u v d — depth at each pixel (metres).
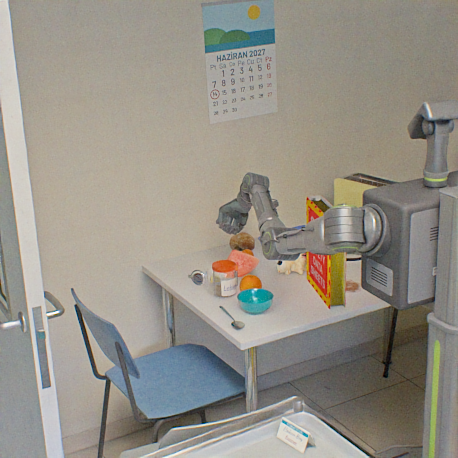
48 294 2.170
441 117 2.161
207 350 3.127
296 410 1.964
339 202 3.409
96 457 3.264
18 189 1.883
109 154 3.022
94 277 3.133
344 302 2.756
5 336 2.279
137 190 3.116
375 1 3.388
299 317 2.704
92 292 3.147
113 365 3.282
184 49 3.046
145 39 2.963
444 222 2.107
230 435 1.893
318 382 3.724
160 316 3.322
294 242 2.432
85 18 2.839
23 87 2.805
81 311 2.763
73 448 3.295
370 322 3.883
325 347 3.793
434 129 2.192
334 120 3.458
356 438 3.315
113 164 3.040
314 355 3.774
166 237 3.233
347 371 3.804
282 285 2.944
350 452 1.796
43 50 2.802
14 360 2.237
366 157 3.594
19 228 1.910
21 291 1.998
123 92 2.980
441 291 2.169
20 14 2.733
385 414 3.466
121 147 3.036
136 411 2.666
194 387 2.876
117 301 3.209
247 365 2.669
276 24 3.199
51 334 3.115
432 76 3.642
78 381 3.227
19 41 2.756
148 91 3.025
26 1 2.730
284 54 3.254
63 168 2.953
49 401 2.075
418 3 3.494
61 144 2.925
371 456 1.772
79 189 3.005
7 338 2.261
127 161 3.064
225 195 3.307
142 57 2.977
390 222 2.175
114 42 2.912
